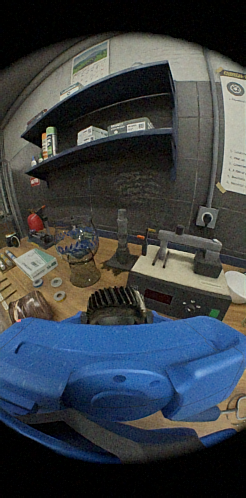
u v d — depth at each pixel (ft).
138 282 1.110
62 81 1.170
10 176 2.511
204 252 1.064
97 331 0.291
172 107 1.007
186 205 1.669
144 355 0.210
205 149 1.170
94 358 0.198
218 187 1.327
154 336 0.269
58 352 0.198
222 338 0.204
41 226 3.444
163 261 1.278
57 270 1.646
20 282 1.373
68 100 0.992
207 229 1.670
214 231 1.627
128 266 1.665
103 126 1.553
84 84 1.142
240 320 0.840
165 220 1.934
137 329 0.305
